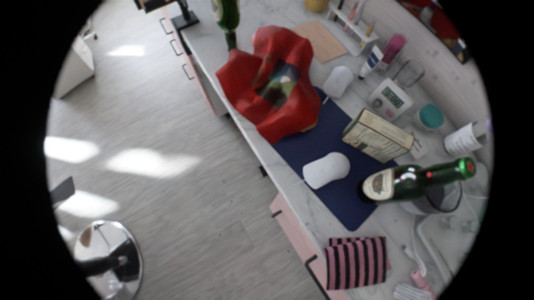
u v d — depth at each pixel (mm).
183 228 1175
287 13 555
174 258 1114
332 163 368
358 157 410
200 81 978
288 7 566
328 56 498
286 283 1093
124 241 1108
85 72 1433
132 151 1326
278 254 1146
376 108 444
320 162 375
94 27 1779
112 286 1000
